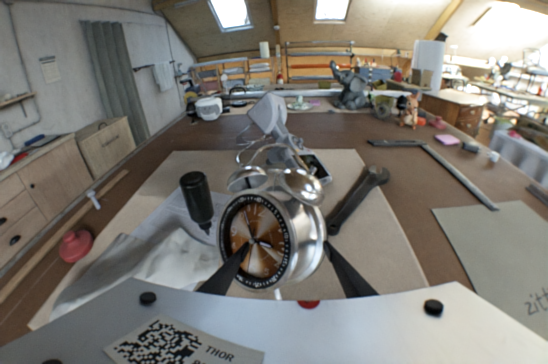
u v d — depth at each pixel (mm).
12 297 245
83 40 2010
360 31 3611
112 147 1927
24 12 1226
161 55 3745
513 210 227
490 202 272
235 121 1027
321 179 428
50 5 1472
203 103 1030
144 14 3079
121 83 2593
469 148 467
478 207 279
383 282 236
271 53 4827
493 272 162
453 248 234
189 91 1486
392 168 490
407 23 2957
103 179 664
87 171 1655
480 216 259
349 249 309
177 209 482
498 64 2368
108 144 1872
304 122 898
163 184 590
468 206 293
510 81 2789
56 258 350
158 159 752
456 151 489
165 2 3169
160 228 428
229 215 212
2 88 1191
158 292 64
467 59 3157
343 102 1002
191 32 4288
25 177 1076
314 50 4500
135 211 489
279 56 4350
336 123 844
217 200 496
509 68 2199
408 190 399
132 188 592
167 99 4068
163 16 3624
